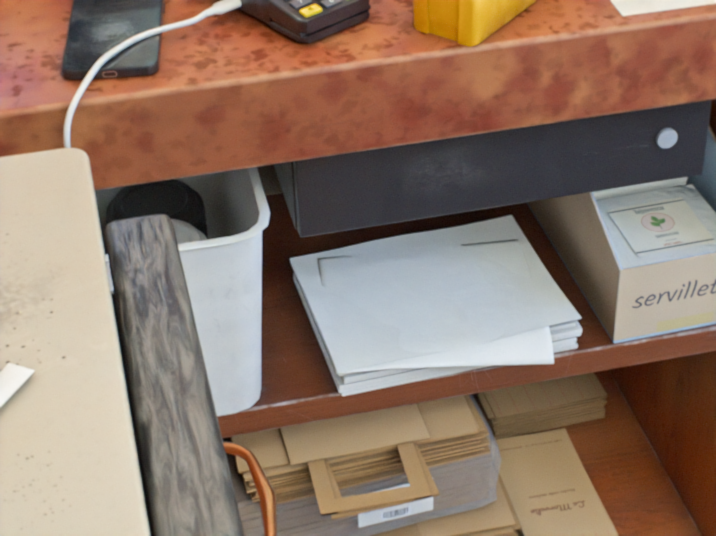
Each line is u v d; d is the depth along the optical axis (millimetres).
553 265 1521
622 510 1716
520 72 1185
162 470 783
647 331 1423
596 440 1809
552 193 1299
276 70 1141
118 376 779
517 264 1472
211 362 1310
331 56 1156
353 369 1352
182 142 1151
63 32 1199
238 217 1406
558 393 1826
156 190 1480
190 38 1185
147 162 1154
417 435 1503
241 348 1310
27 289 840
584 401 1816
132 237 950
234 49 1169
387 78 1160
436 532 1575
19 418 755
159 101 1127
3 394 761
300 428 1515
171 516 757
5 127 1110
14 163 944
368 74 1154
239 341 1304
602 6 1210
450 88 1178
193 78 1135
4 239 879
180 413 818
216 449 796
